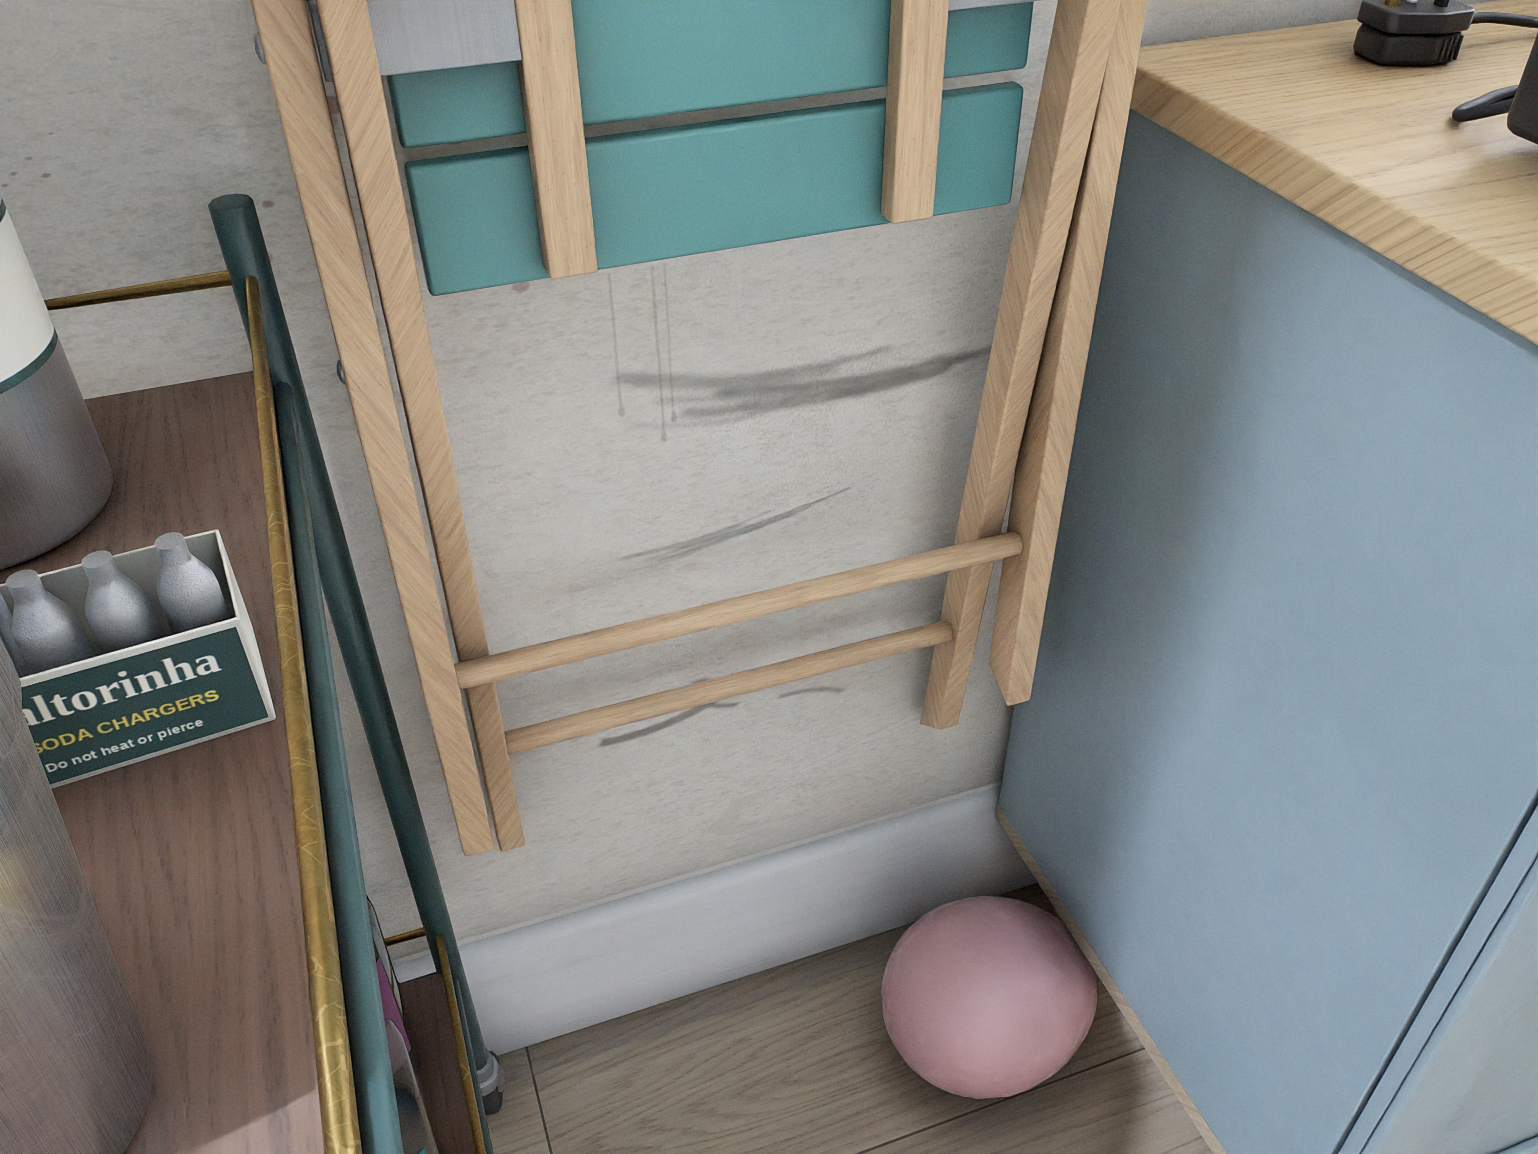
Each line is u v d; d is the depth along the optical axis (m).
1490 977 0.621
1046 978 1.003
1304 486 0.656
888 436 0.858
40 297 0.471
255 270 0.571
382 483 0.629
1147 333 0.757
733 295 0.752
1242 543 0.716
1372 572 0.624
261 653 0.447
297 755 0.344
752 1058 1.103
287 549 0.418
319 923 0.302
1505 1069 0.744
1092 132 0.653
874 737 1.047
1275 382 0.660
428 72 0.549
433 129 0.564
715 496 0.838
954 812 1.128
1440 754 0.608
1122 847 0.929
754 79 0.601
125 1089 0.301
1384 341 0.583
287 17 0.494
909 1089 1.080
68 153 0.586
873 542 0.913
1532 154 0.590
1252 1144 0.849
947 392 0.853
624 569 0.848
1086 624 0.906
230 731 0.417
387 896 0.959
